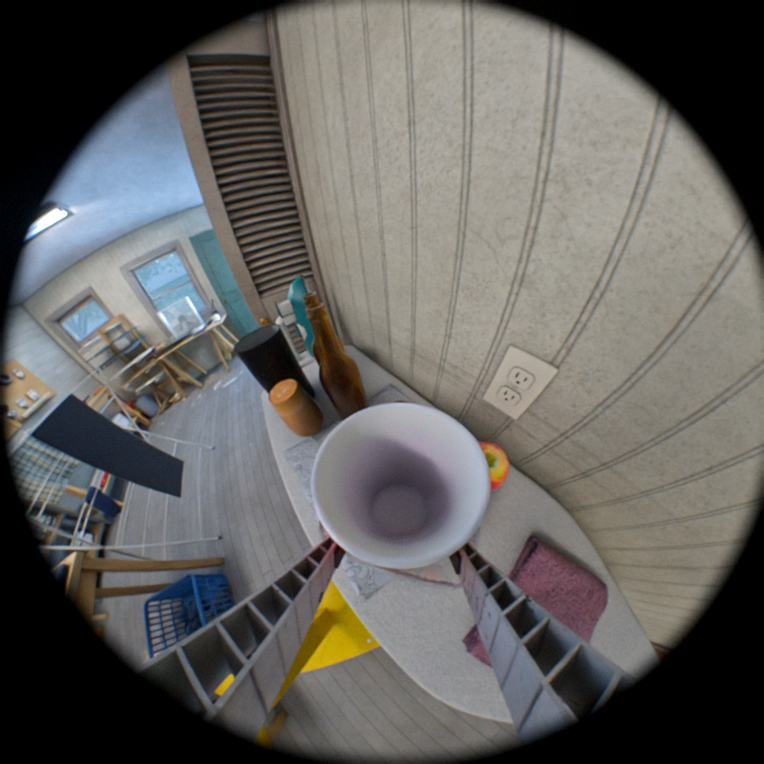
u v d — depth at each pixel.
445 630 0.085
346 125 0.119
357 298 0.418
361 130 0.117
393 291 0.300
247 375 1.863
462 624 0.088
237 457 1.035
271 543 0.632
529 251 0.111
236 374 1.907
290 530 0.707
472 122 0.059
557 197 0.065
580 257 0.080
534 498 0.192
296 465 0.266
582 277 0.087
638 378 0.074
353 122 0.111
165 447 0.995
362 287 0.372
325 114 0.113
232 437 1.173
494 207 0.108
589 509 0.148
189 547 0.463
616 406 0.098
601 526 0.130
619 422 0.098
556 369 0.143
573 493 0.172
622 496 0.100
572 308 0.107
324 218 0.320
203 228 1.105
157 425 1.202
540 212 0.083
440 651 0.065
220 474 0.908
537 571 0.107
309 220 0.377
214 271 1.473
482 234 0.135
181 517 0.586
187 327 1.489
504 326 0.177
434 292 0.232
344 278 0.413
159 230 0.716
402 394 0.385
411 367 0.394
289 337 0.461
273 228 0.387
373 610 0.110
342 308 0.529
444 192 0.129
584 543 0.115
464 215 0.134
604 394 0.107
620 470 0.102
